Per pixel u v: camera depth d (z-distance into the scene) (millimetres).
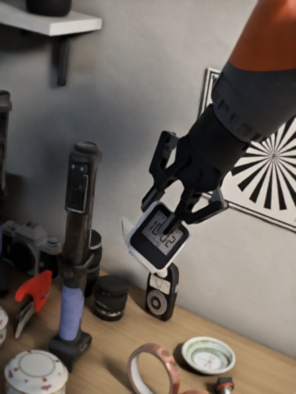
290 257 1116
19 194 1416
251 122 771
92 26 1165
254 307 1178
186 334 1176
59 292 1234
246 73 753
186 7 1100
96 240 1199
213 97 793
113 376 1036
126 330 1158
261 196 1109
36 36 1284
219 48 1088
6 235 1283
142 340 1139
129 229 926
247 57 749
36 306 1145
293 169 1066
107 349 1099
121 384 1021
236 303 1196
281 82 737
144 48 1163
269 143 1077
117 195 1277
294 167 1064
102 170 1281
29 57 1307
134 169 1240
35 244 1238
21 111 1354
